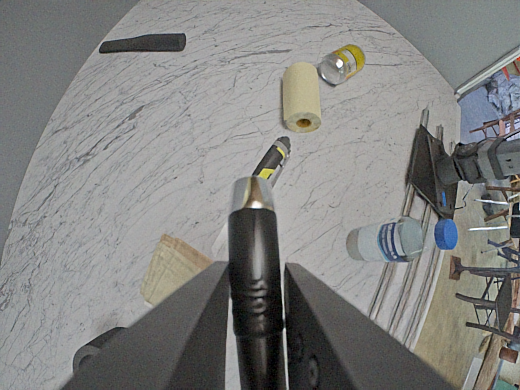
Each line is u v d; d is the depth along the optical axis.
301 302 0.059
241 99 0.314
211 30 0.278
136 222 0.292
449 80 0.436
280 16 0.307
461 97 1.262
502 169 0.218
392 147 0.395
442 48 0.352
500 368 1.763
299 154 0.348
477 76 0.347
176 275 0.305
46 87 0.167
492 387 1.771
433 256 0.432
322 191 0.363
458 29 0.271
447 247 0.184
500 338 1.744
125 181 0.280
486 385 1.708
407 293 0.403
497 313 1.151
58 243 0.250
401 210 0.405
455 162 0.329
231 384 0.351
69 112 0.223
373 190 0.389
